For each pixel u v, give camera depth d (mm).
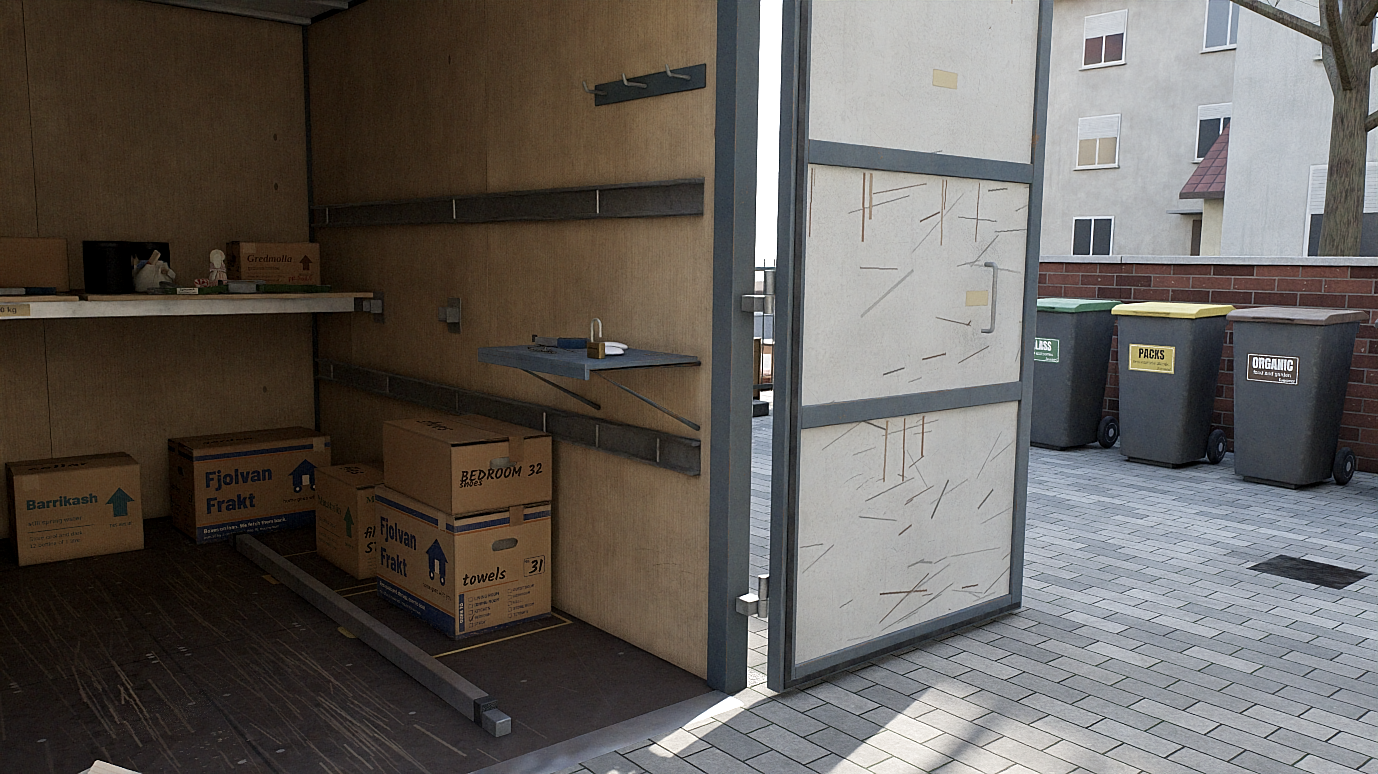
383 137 4273
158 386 4567
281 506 4413
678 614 2996
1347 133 8185
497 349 2933
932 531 3174
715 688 2860
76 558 4009
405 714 2688
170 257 4546
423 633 3258
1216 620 3481
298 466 4443
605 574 3264
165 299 3822
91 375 4401
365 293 4296
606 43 3076
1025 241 3332
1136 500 5203
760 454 6274
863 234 2843
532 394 3525
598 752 2491
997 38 3133
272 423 4891
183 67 4506
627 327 3091
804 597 2838
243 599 3558
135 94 4402
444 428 3395
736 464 2769
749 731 2617
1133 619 3477
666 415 2977
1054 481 5622
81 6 4251
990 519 3363
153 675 2920
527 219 3423
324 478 3974
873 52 2797
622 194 3063
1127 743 2586
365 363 4566
